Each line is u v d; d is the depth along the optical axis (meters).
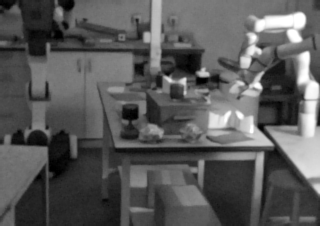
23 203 5.285
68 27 5.990
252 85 3.965
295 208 4.134
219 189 5.685
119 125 4.105
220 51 7.151
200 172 5.413
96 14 6.903
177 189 4.306
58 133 6.293
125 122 4.036
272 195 4.275
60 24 6.010
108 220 5.022
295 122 7.519
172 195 4.207
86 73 6.426
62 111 6.479
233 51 7.169
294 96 6.882
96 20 6.916
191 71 6.935
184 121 3.937
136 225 4.291
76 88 6.446
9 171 2.866
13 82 6.359
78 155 6.425
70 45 6.470
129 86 5.122
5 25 6.814
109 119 4.227
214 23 7.077
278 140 4.343
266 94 6.891
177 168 5.333
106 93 4.885
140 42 6.764
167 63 6.675
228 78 6.356
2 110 6.405
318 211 3.494
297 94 7.450
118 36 6.752
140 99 4.713
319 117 5.693
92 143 6.648
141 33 6.982
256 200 3.911
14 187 2.695
